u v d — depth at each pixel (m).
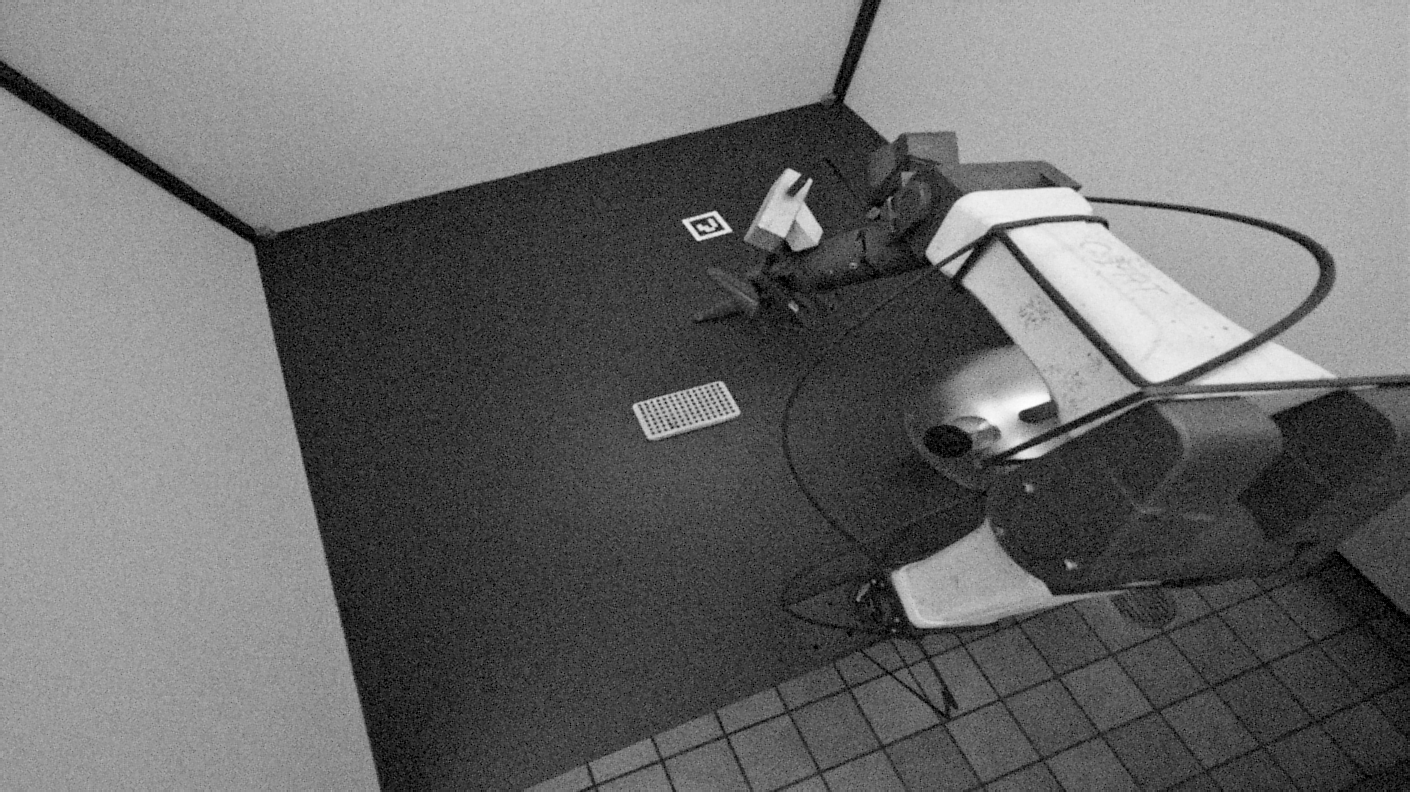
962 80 0.654
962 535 0.542
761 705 1.090
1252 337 0.159
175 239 0.585
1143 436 0.154
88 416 0.382
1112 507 0.168
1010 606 0.279
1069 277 0.206
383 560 0.536
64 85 0.496
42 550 0.312
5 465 0.317
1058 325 0.210
